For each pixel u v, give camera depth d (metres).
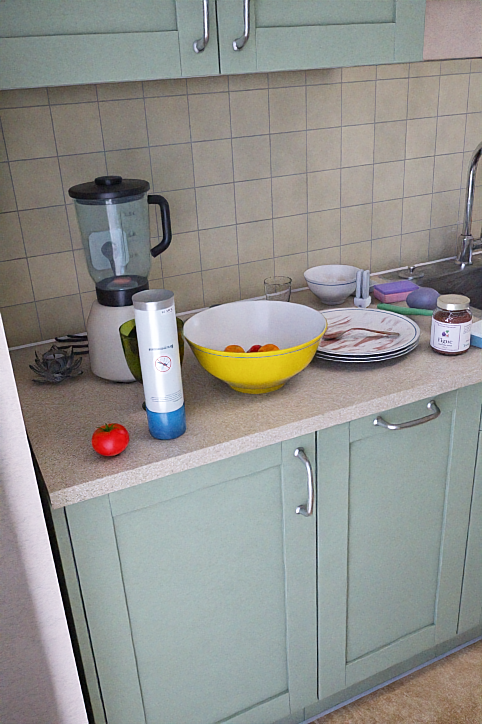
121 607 1.159
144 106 1.428
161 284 1.591
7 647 0.918
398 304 1.625
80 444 1.096
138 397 1.241
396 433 1.310
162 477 1.098
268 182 1.617
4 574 0.875
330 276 1.709
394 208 1.804
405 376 1.262
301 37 1.190
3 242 1.404
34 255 1.441
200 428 1.123
